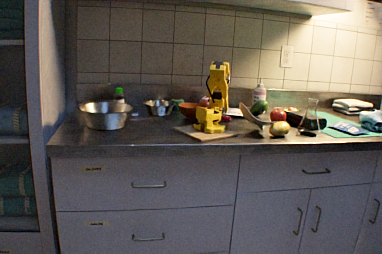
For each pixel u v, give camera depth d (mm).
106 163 929
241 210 1077
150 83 1492
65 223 949
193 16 1454
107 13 1367
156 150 926
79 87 1408
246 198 1068
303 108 1692
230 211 1068
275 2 1284
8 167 1035
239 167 1032
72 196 931
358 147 1092
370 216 1237
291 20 1564
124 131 1036
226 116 1249
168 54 1475
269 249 1153
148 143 927
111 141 922
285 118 1244
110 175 941
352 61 1704
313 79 1677
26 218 1096
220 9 1473
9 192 1058
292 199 1114
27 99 988
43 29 986
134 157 943
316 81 1687
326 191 1142
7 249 1102
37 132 1023
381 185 1205
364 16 1656
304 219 1153
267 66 1599
